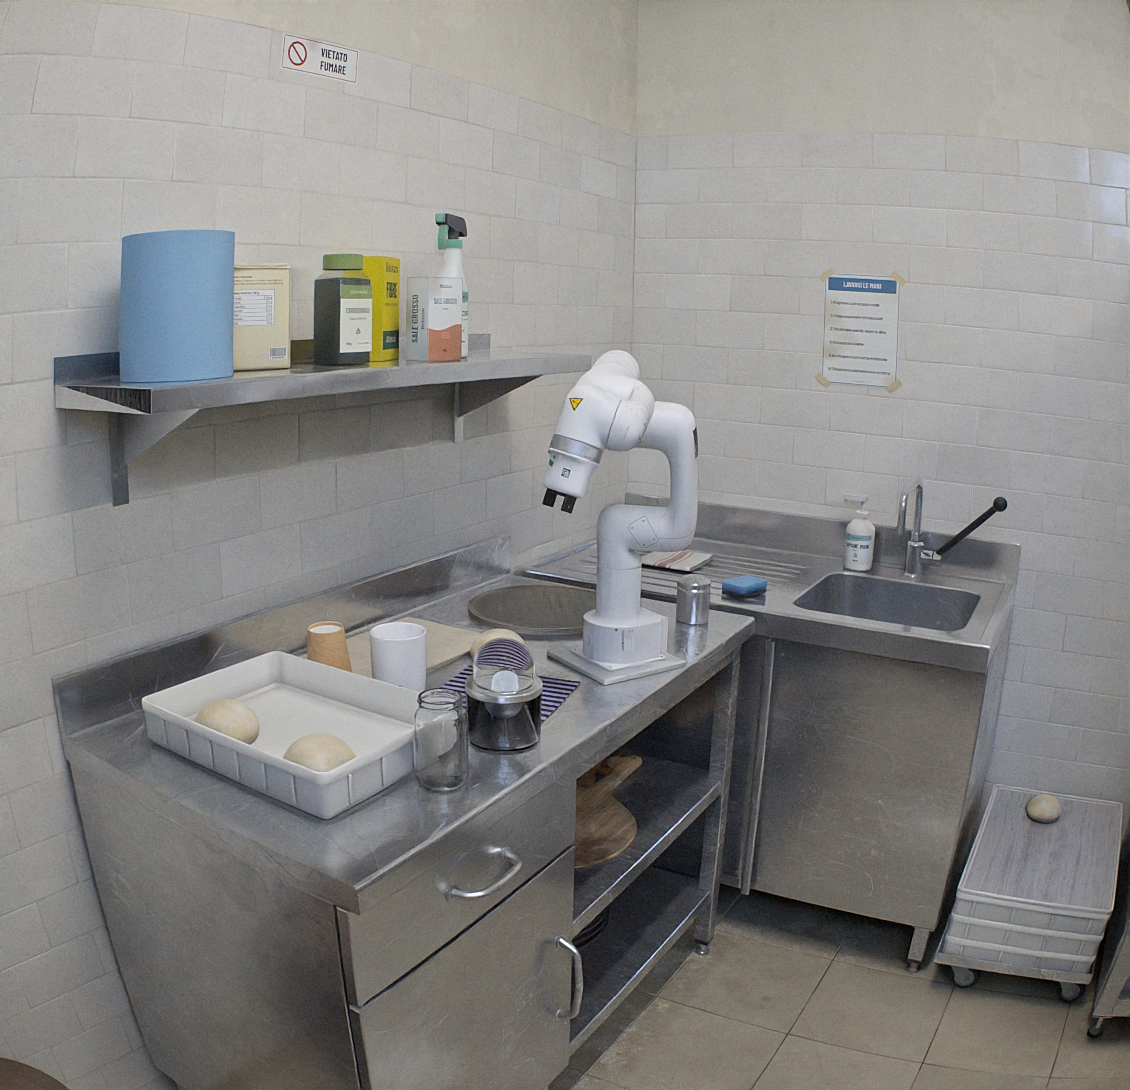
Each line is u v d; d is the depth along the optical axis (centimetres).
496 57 213.4
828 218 252.8
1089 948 184.0
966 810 212.0
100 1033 142.4
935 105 231.4
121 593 147.5
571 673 177.8
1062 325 226.1
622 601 178.3
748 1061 188.1
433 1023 126.3
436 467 216.5
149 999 143.1
